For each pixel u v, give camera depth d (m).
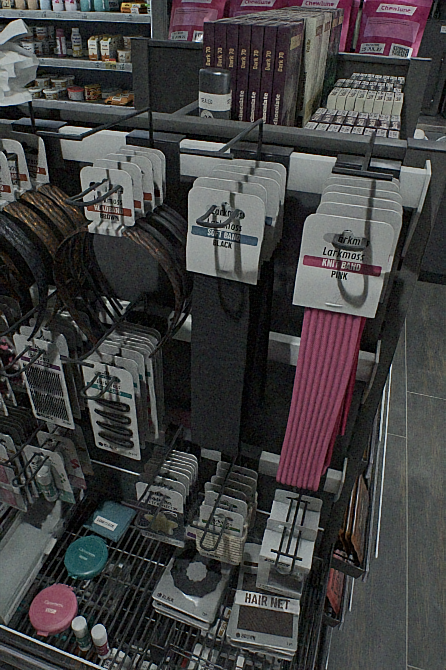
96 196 0.414
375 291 0.348
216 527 0.631
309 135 0.460
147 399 0.575
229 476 0.657
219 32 0.533
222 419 0.492
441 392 2.332
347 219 0.331
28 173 0.473
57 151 0.502
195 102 0.699
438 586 1.579
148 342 0.543
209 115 0.532
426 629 1.471
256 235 0.374
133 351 0.530
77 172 0.567
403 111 1.003
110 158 0.433
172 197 0.547
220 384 0.466
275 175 0.405
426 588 1.573
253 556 0.779
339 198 0.368
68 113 0.523
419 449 2.046
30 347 0.553
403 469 1.960
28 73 0.439
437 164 0.436
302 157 0.433
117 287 0.644
